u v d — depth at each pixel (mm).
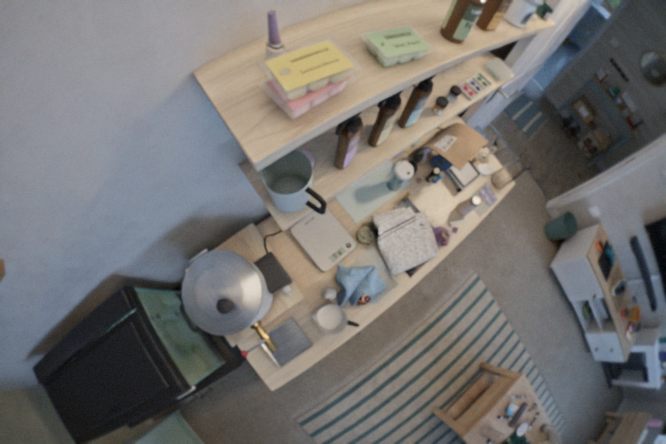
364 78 305
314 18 340
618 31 1037
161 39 226
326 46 261
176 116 343
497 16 335
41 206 245
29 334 369
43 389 596
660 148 685
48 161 215
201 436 1255
